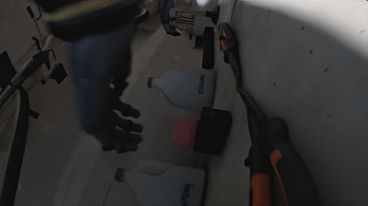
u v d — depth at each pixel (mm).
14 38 621
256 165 103
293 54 95
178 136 430
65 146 538
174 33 525
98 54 59
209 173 330
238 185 160
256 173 98
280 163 69
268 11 139
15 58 708
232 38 285
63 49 1197
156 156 566
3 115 559
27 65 316
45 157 475
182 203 293
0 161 342
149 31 1440
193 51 1166
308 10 65
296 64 91
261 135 108
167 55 1093
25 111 258
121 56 74
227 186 195
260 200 79
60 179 429
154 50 1140
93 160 520
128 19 59
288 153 68
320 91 62
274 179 94
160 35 1368
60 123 616
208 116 261
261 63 164
